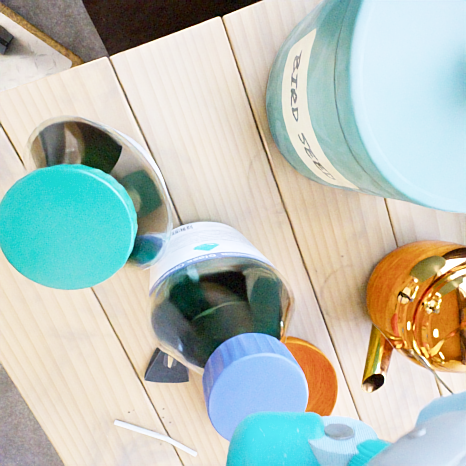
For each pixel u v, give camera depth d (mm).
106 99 348
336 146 260
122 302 393
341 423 82
